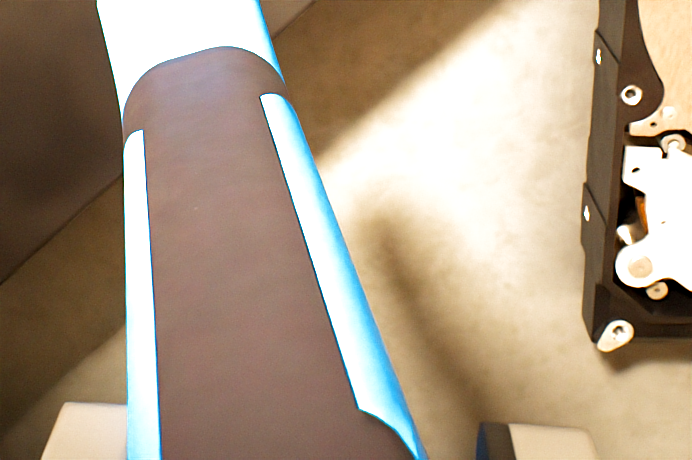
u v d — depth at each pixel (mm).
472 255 372
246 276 101
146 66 152
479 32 350
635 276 348
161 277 106
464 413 389
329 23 348
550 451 92
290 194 119
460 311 378
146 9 157
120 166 303
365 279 374
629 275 350
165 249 110
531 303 377
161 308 101
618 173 338
